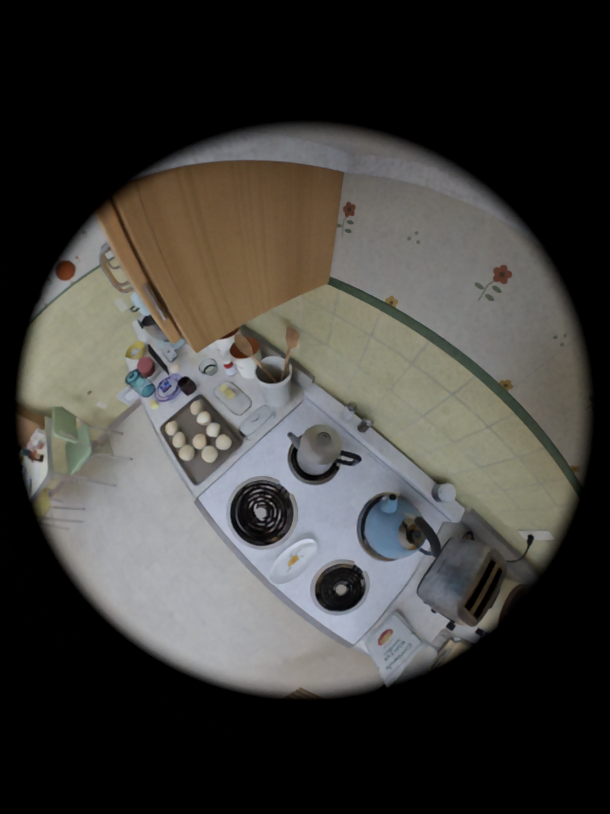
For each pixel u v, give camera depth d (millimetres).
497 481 315
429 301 232
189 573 1007
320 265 285
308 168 127
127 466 1350
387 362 382
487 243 118
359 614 377
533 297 113
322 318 432
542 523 229
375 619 366
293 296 298
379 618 369
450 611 251
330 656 738
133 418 1590
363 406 565
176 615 807
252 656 712
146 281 137
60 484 1065
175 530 1156
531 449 211
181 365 793
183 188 81
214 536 1175
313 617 374
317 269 288
